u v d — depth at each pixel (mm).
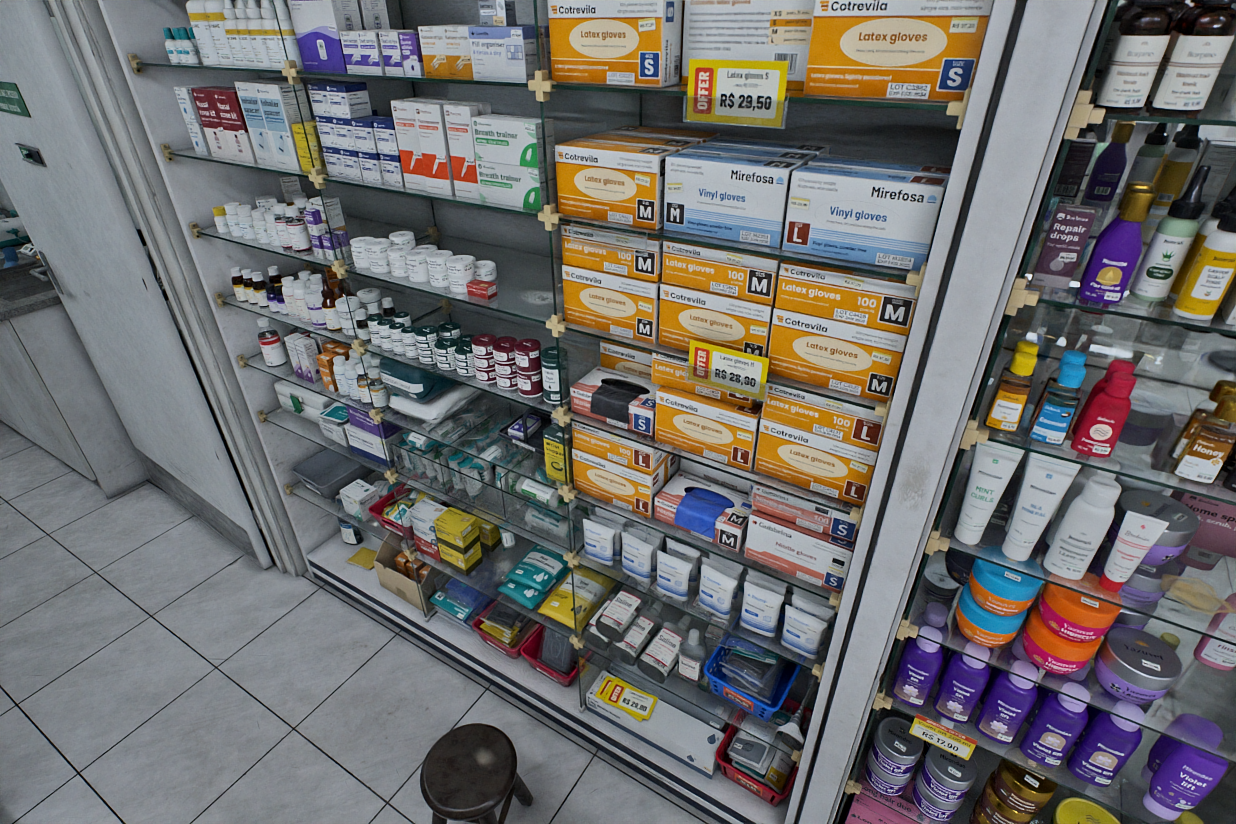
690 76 860
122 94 1592
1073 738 1050
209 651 2189
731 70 829
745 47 880
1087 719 1028
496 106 1425
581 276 1144
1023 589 976
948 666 1137
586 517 1929
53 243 2228
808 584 1345
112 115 1613
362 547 2418
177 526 2721
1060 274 788
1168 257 728
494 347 1370
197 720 1977
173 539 2654
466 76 1089
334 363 1751
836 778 1339
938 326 819
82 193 1843
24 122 1867
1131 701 972
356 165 1327
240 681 2089
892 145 1053
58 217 2069
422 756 1871
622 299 1119
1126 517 860
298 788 1800
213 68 1697
